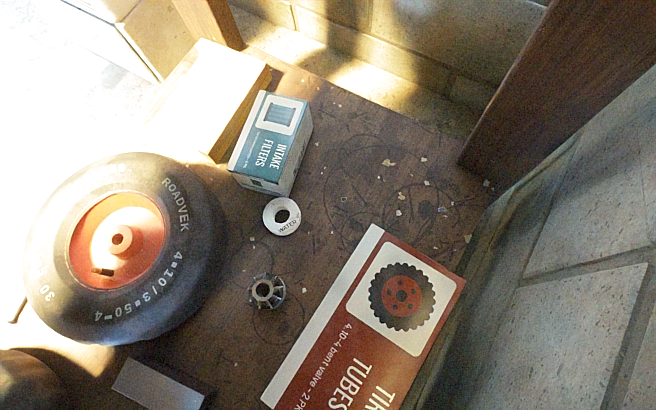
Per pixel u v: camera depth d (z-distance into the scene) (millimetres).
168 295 423
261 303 473
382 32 758
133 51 731
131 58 762
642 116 324
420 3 647
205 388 443
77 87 905
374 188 537
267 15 919
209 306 496
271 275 486
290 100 508
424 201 526
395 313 346
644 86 352
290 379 333
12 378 412
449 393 432
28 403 403
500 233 586
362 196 534
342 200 534
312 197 539
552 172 489
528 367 289
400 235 512
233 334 482
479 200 521
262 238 523
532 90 351
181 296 428
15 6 1011
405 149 555
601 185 331
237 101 554
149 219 491
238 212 538
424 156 549
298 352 340
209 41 597
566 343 257
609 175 326
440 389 472
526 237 455
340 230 519
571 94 331
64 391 454
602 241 281
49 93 904
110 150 587
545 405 243
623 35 264
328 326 346
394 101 835
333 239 516
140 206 495
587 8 261
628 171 297
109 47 777
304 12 834
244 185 532
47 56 944
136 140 590
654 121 299
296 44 907
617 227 271
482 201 521
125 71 912
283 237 521
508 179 506
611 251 264
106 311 419
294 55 896
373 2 704
